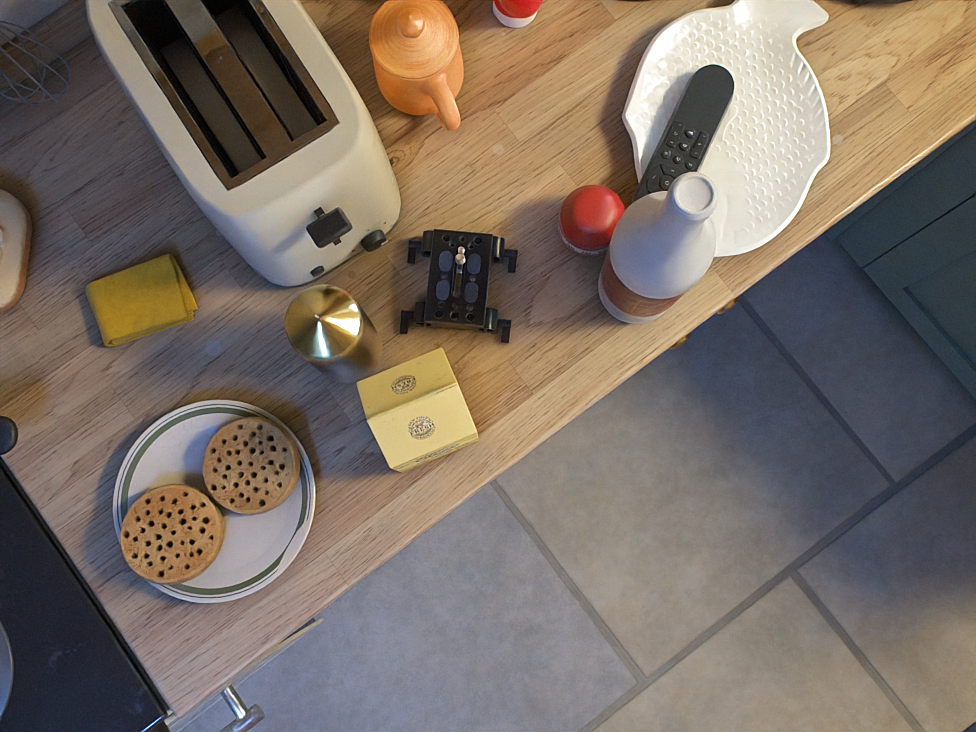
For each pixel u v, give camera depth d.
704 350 1.854
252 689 1.773
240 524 0.909
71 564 0.932
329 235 0.788
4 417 0.882
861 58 0.975
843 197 0.955
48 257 0.958
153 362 0.940
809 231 0.950
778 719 1.752
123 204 0.965
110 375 0.939
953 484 1.809
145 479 0.914
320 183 0.773
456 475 0.920
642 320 0.915
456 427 0.814
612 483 1.818
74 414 0.934
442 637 1.781
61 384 0.939
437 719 1.760
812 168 0.936
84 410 0.934
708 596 1.785
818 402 1.836
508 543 1.805
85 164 0.971
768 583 1.791
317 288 0.811
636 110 0.951
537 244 0.952
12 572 0.918
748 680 1.762
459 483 0.918
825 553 1.794
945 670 1.761
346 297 0.809
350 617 1.789
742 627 1.776
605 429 1.834
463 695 1.766
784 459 1.820
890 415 1.830
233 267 0.954
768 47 0.964
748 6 0.966
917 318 1.696
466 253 0.918
